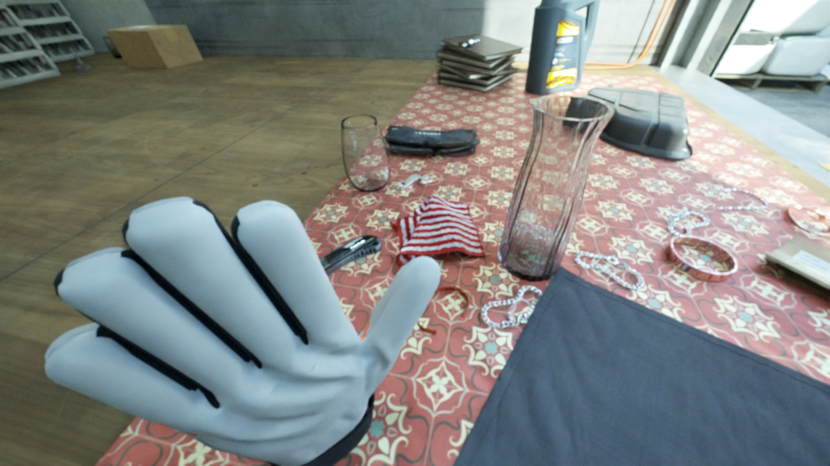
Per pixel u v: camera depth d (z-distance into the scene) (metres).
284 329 0.137
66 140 0.735
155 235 0.085
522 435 0.240
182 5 1.445
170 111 0.890
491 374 0.279
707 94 0.913
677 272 0.370
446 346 0.301
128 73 1.292
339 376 0.171
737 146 0.633
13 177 0.595
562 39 0.844
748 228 0.431
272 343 0.134
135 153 0.670
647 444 0.234
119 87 1.114
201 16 1.461
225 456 0.235
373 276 0.375
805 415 0.247
